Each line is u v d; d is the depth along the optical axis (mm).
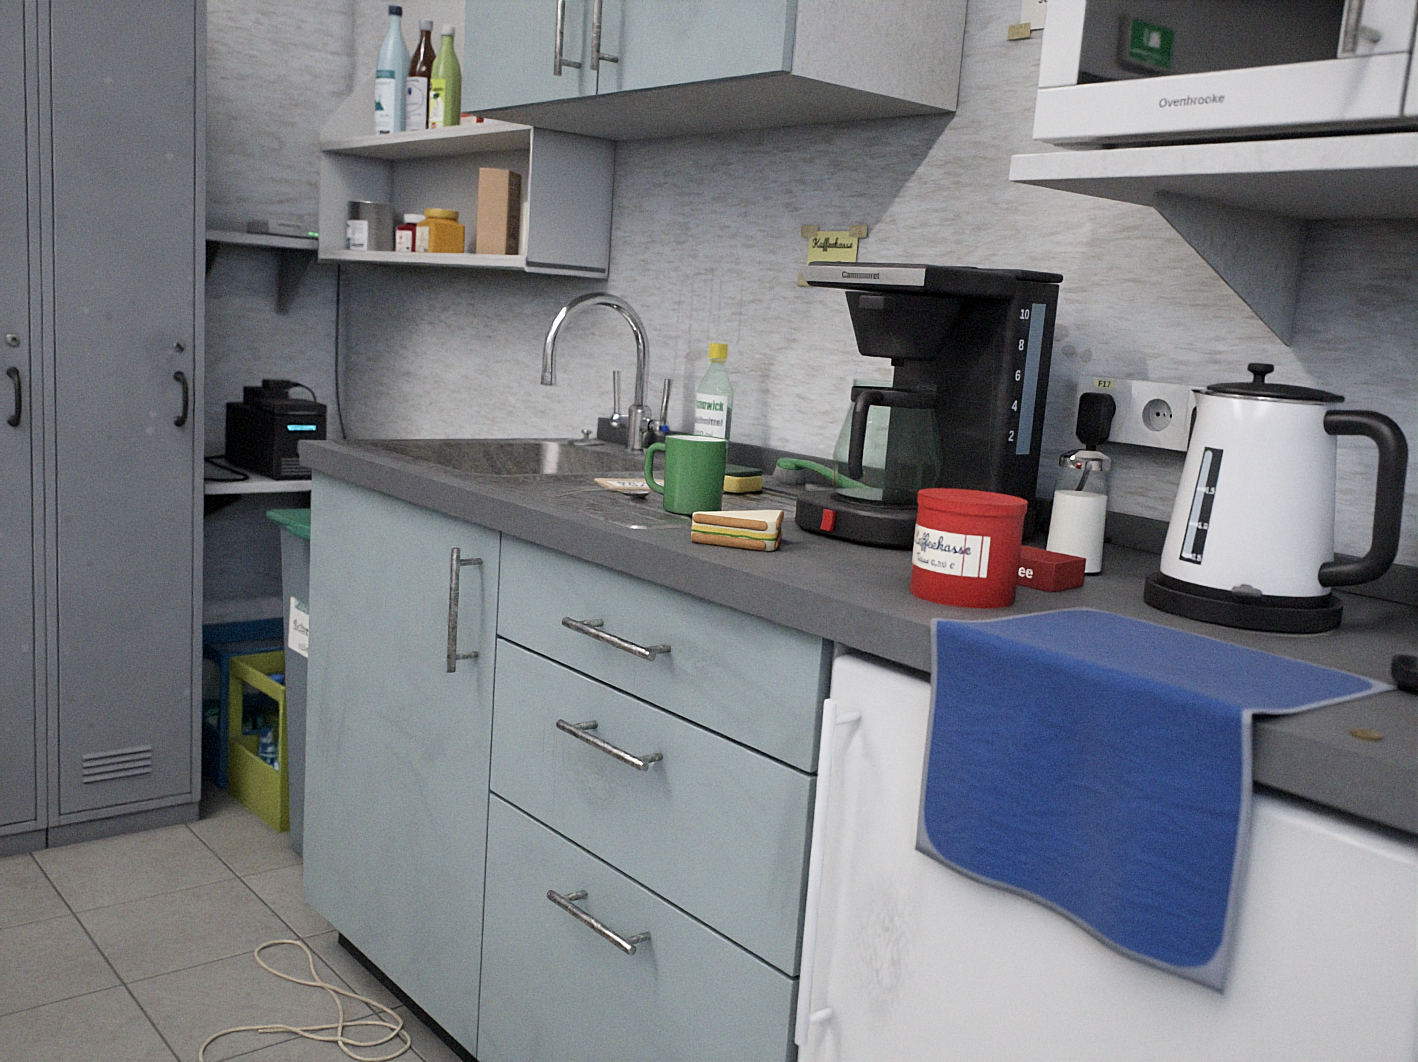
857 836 1259
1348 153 1056
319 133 3268
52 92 2437
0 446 2483
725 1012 1430
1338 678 1066
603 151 2453
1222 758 943
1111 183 1266
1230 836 944
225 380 3227
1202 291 1589
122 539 2650
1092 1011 1067
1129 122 1213
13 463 2502
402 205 3109
